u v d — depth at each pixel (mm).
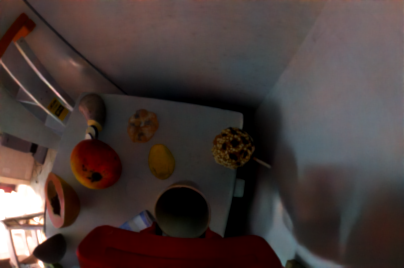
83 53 304
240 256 100
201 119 361
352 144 89
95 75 421
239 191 316
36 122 482
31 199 938
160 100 383
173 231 160
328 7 97
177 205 275
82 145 228
